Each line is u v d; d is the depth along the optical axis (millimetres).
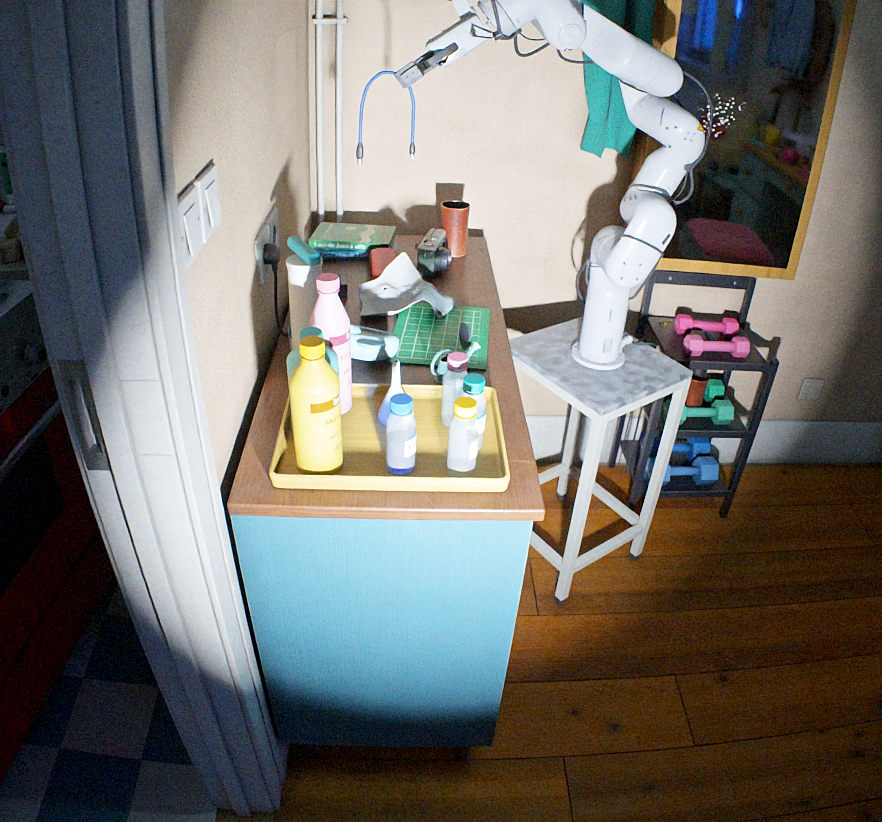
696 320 1948
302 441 964
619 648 1720
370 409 1145
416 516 974
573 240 1918
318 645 1144
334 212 1851
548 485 2232
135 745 1409
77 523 1524
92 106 564
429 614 1104
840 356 2153
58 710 1452
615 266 1418
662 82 1221
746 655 1699
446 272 1613
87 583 1581
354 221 1868
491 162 1789
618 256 1407
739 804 1355
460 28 1051
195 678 1014
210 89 839
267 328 1324
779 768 1423
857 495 2241
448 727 1302
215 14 816
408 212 1860
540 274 1974
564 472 2107
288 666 1177
